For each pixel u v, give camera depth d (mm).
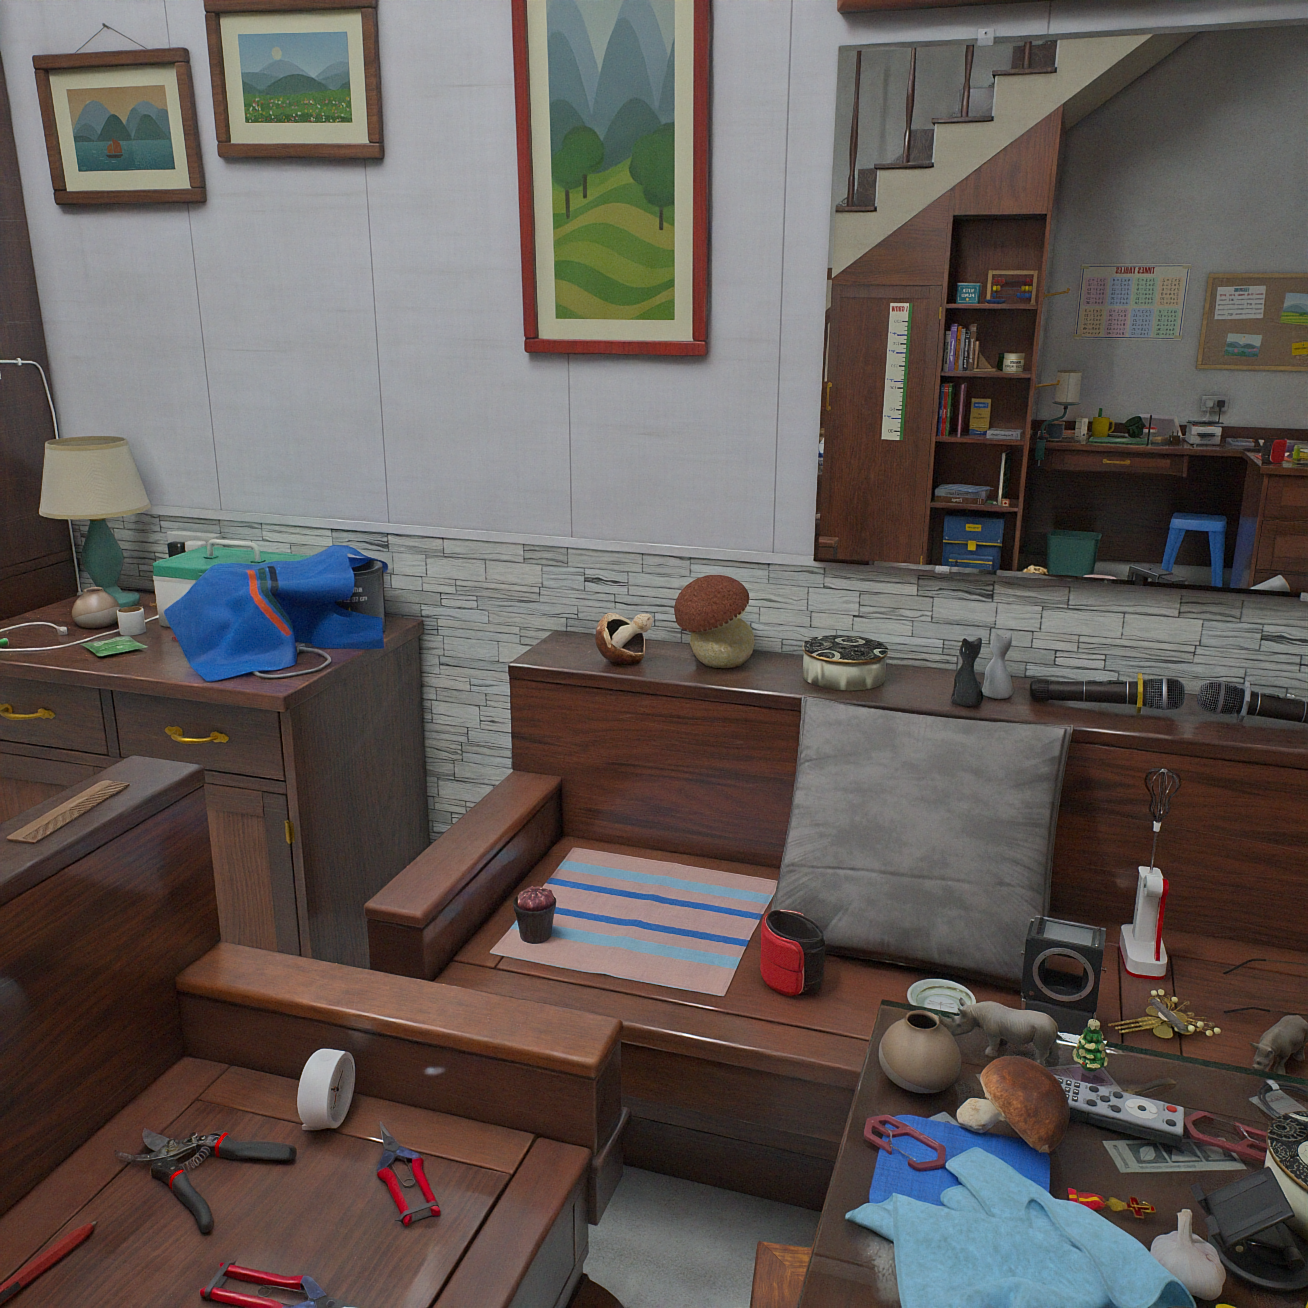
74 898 1514
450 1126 1600
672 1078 1820
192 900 1725
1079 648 2199
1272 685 2117
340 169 2381
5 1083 1443
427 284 2392
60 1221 1451
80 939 1531
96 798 1601
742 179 2155
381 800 2533
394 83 2301
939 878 1879
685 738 2241
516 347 2371
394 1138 1570
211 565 2492
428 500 2524
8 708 2399
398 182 2352
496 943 2016
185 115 2429
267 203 2449
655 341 2265
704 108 2122
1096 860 2067
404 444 2505
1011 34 1967
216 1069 1712
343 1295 1347
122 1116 1622
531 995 1876
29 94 2546
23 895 1438
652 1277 1873
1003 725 1985
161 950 1675
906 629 2286
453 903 1968
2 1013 1428
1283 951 2005
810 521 2287
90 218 2584
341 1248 1409
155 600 2731
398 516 2556
